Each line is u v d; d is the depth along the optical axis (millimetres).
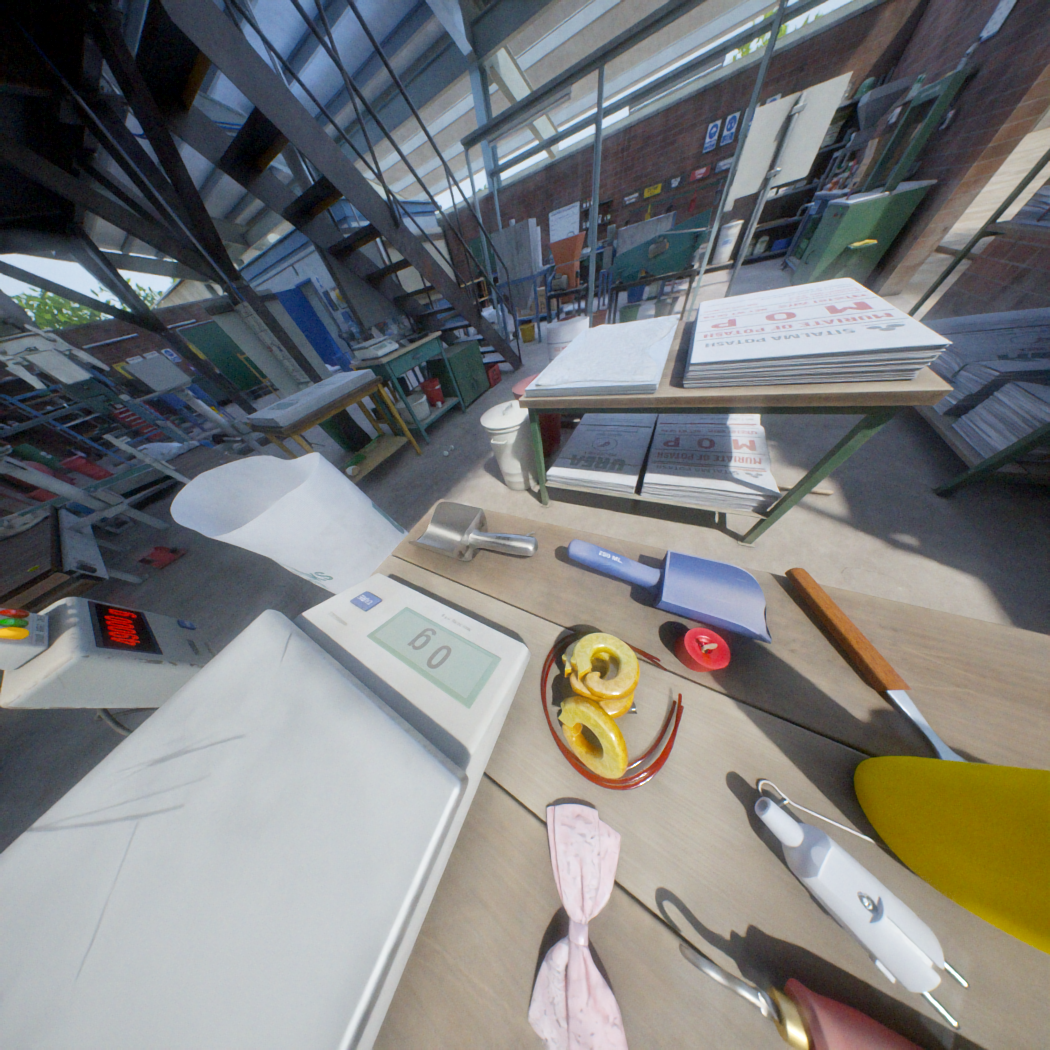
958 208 2191
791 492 912
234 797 149
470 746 163
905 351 575
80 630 353
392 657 221
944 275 1380
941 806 124
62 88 1166
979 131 2070
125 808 157
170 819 148
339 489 483
